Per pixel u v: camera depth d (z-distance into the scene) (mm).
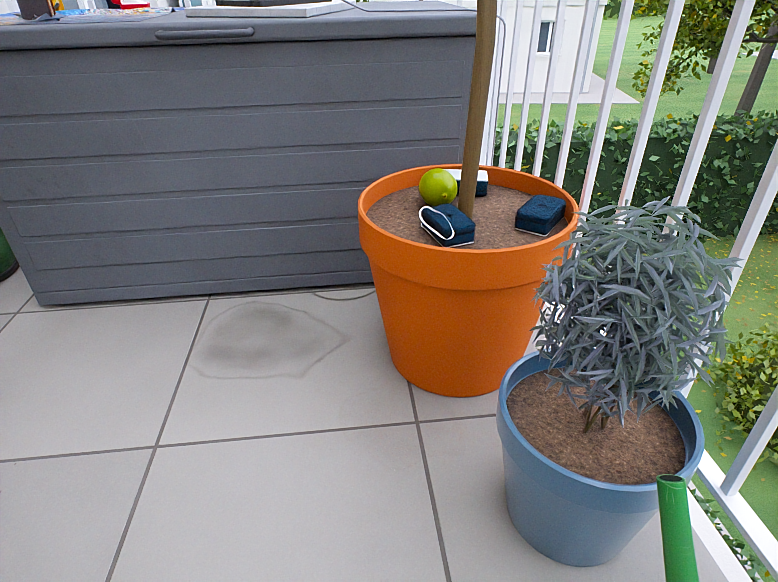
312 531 626
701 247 393
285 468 706
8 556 605
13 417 797
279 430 764
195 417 790
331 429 765
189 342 951
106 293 1042
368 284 1115
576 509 496
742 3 477
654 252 439
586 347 484
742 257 505
